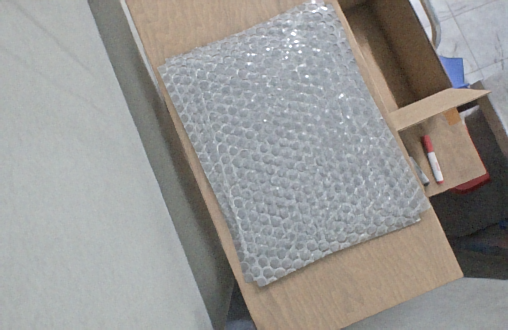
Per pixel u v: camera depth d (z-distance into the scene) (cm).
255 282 35.5
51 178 18.6
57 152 20.5
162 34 38.1
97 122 29.6
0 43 19.1
